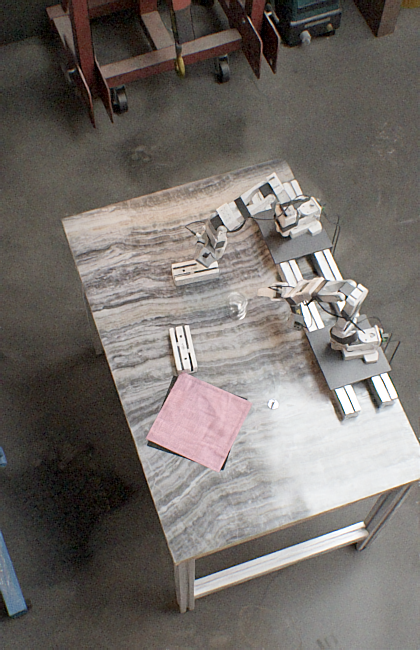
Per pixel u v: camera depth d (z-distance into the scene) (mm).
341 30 3745
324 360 2198
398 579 2790
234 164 3450
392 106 3577
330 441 2159
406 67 3663
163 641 2705
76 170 3431
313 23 3603
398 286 3231
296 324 2145
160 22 3501
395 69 3658
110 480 2915
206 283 2339
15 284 3219
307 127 3529
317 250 2331
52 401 3030
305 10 3545
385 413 2191
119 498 2890
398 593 2772
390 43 3717
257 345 2265
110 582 2778
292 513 2084
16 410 3015
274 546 2830
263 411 2190
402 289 3226
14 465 2933
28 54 3673
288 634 2717
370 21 3727
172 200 2448
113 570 2793
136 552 2817
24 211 3350
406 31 3746
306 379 2227
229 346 2263
